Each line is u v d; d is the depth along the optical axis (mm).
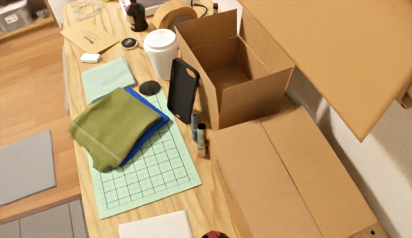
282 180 472
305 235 415
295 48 376
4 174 1558
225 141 521
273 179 473
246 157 500
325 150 502
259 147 511
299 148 507
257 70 693
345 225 420
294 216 434
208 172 606
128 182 594
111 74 781
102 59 838
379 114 271
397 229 480
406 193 438
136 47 864
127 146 620
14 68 2144
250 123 543
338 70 310
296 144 512
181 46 649
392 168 457
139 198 573
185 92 641
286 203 447
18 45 2334
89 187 592
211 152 576
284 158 496
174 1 738
